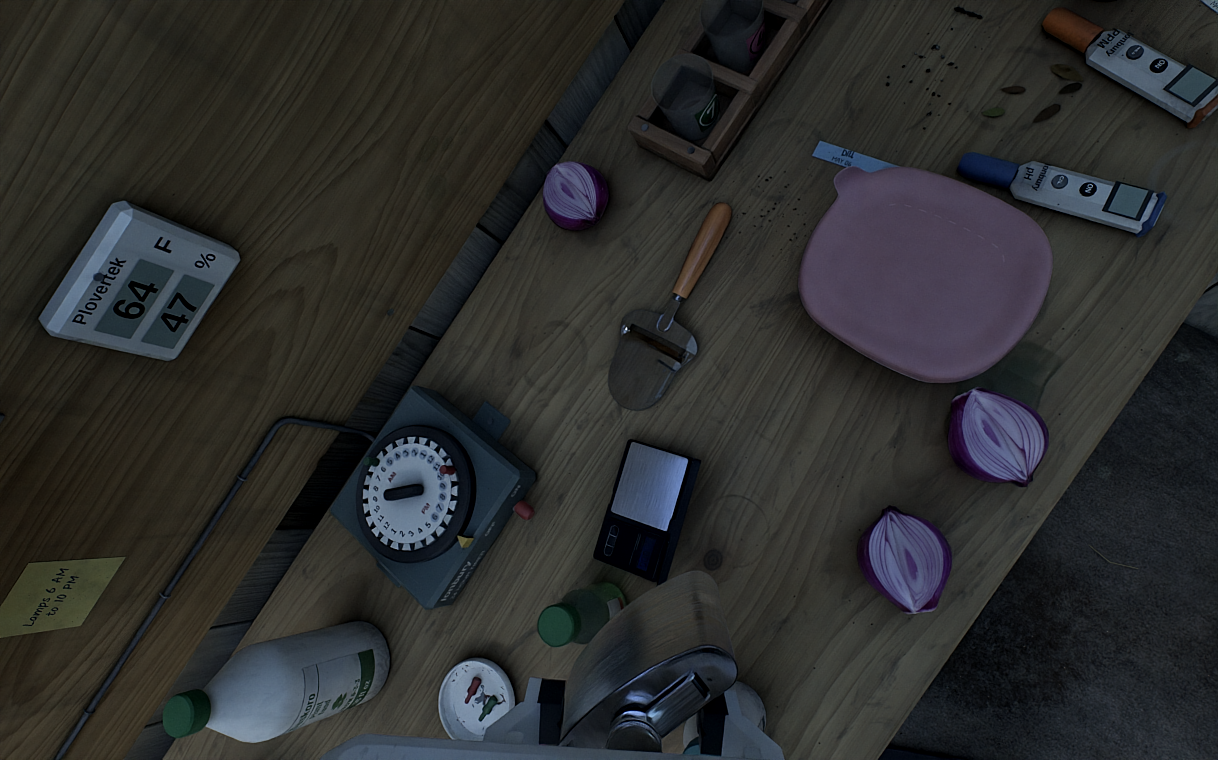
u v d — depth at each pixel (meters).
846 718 0.562
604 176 0.744
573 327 0.720
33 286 0.427
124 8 0.387
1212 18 0.573
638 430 0.673
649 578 0.625
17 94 0.371
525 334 0.738
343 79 0.516
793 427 0.623
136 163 0.435
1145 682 1.191
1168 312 0.542
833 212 0.565
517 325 0.743
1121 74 0.573
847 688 0.566
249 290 0.550
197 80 0.437
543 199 0.701
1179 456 1.239
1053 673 1.237
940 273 0.531
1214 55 0.567
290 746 0.735
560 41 0.675
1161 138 0.568
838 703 0.566
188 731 0.525
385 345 0.714
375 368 0.721
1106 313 0.557
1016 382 0.569
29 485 0.494
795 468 0.615
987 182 0.598
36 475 0.494
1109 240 0.566
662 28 0.756
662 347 0.674
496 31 0.606
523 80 0.664
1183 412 1.250
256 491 0.681
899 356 0.525
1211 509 1.208
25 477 0.489
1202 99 0.543
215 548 0.679
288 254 0.561
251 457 0.651
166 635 0.691
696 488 0.642
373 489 0.691
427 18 0.544
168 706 0.534
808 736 0.569
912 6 0.664
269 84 0.474
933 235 0.538
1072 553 1.265
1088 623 1.235
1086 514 1.269
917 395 0.593
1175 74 0.554
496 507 0.661
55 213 0.415
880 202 0.557
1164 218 0.556
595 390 0.697
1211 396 1.241
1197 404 1.245
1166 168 0.563
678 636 0.273
